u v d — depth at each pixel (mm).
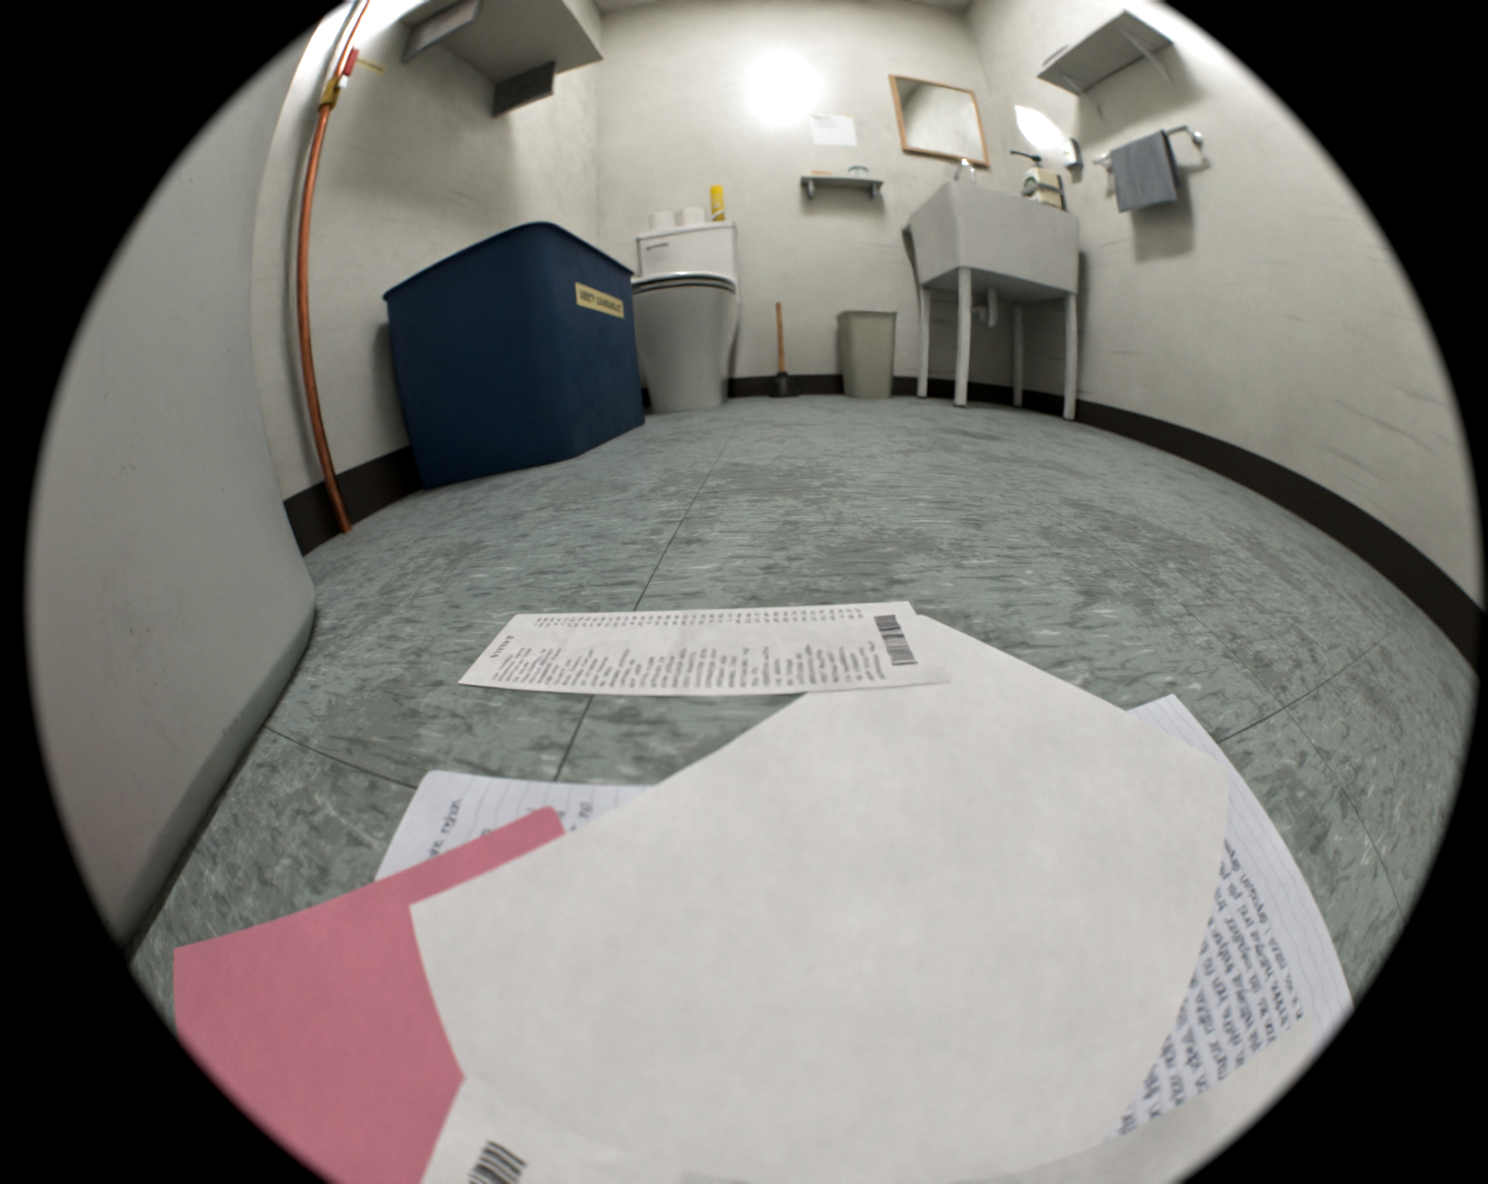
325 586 266
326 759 101
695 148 1101
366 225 316
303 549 392
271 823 68
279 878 52
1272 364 326
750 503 320
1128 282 725
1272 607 137
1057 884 66
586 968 60
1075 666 132
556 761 114
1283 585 157
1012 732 110
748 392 1757
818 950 65
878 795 98
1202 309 484
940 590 189
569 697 140
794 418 850
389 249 402
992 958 55
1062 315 1143
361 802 89
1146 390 838
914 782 101
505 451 597
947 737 113
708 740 122
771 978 60
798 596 192
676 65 775
